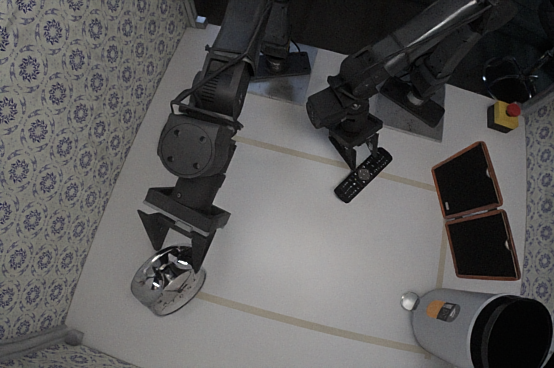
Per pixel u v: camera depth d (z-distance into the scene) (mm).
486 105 809
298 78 797
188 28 854
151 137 752
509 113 724
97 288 644
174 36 799
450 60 551
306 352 619
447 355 491
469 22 414
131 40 613
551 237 611
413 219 708
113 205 700
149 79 739
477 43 1960
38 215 481
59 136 487
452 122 788
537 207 683
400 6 2027
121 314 630
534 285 622
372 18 1980
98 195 655
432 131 763
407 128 763
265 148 751
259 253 677
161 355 609
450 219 710
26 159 426
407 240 693
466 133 780
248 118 774
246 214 702
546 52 1217
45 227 505
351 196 699
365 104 568
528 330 447
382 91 782
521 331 463
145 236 681
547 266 598
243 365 609
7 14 312
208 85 345
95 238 676
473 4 369
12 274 440
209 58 346
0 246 406
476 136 778
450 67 576
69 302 626
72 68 471
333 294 656
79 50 474
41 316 533
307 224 699
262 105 786
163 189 395
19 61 362
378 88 796
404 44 435
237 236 687
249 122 771
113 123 641
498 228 529
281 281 661
